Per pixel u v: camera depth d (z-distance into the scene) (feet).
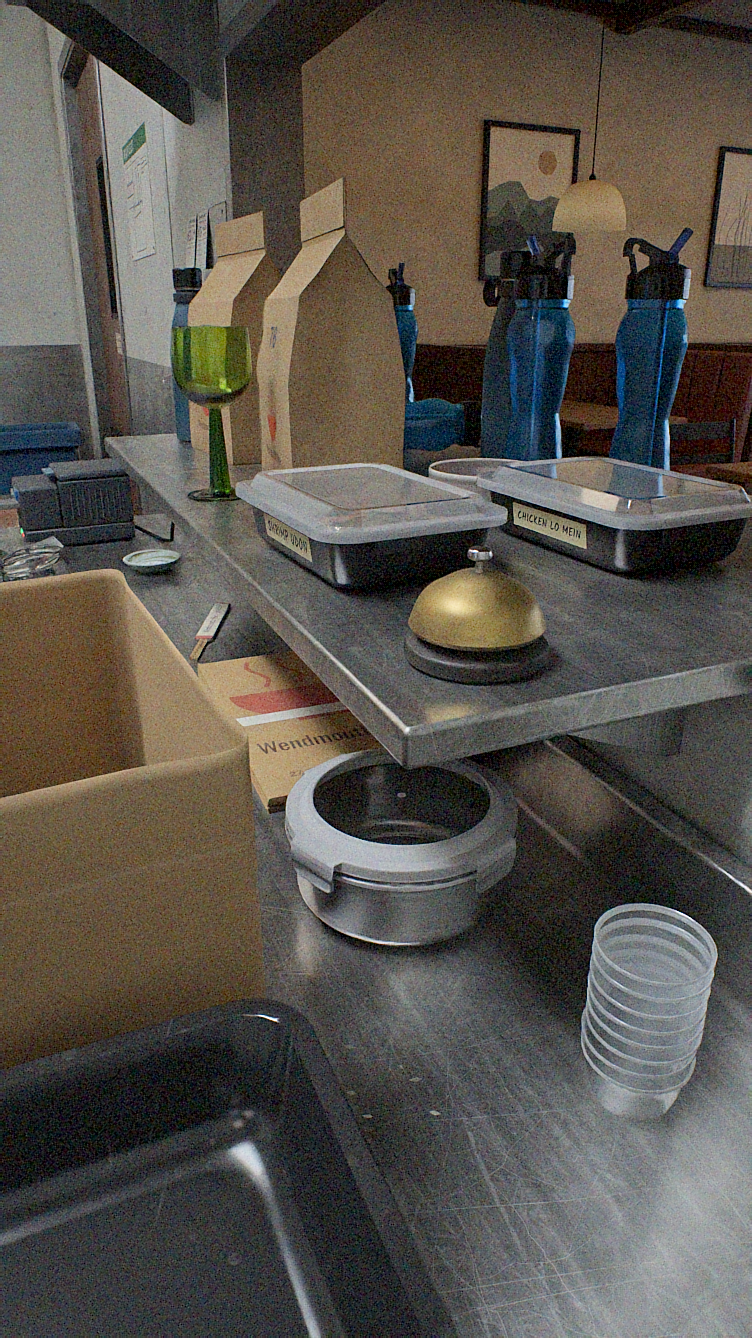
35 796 0.977
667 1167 1.415
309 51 4.181
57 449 12.124
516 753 2.458
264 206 4.601
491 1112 1.518
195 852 1.098
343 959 1.885
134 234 7.349
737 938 1.739
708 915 1.810
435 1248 1.291
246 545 2.468
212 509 2.926
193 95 4.964
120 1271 0.898
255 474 3.567
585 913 2.029
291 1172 0.984
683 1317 1.195
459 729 1.412
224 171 4.617
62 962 1.068
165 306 6.619
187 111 5.027
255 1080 1.046
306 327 2.771
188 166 5.318
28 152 11.589
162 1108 1.015
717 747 1.865
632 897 2.050
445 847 1.832
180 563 4.892
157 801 1.052
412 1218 1.336
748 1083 1.572
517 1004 1.760
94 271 11.227
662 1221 1.328
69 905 1.045
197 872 1.110
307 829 1.925
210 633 3.751
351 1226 0.840
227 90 4.332
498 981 1.822
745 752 1.791
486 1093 1.556
